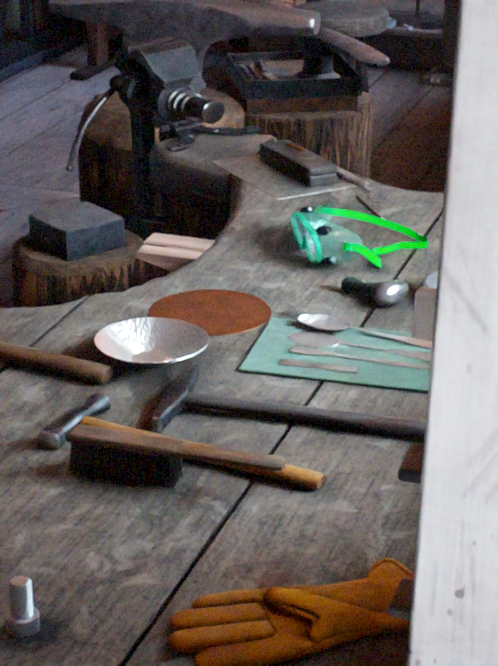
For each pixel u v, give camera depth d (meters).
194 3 3.221
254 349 2.005
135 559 1.552
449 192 0.595
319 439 1.789
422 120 5.398
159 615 1.478
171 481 1.679
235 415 1.844
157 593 1.496
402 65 6.084
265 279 2.240
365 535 1.596
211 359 1.987
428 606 0.689
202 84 3.361
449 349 0.626
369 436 1.797
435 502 0.662
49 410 1.852
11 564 1.541
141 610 1.470
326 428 1.814
